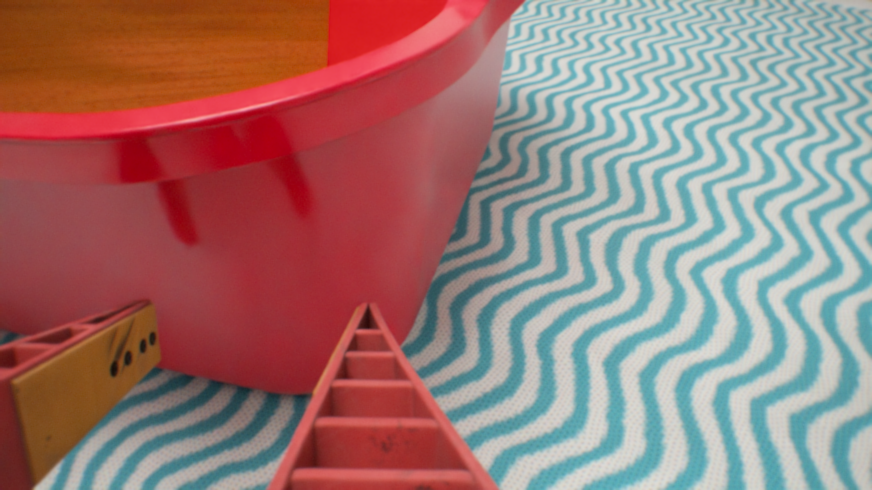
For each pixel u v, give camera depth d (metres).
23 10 0.180
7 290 0.216
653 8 0.592
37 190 0.151
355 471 0.073
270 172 0.141
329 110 0.125
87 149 0.117
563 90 0.441
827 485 0.180
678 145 0.364
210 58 0.234
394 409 0.102
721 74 0.448
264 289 0.170
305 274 0.170
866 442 0.191
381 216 0.174
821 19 0.545
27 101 0.190
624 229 0.300
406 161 0.170
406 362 0.111
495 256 0.290
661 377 0.224
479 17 0.156
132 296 0.186
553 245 0.294
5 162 0.125
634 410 0.213
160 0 0.212
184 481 0.202
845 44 0.489
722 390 0.216
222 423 0.222
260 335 0.187
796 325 0.238
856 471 0.183
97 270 0.179
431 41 0.139
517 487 0.193
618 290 0.264
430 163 0.190
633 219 0.306
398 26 0.390
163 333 0.203
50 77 0.193
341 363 0.112
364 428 0.086
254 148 0.122
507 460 0.201
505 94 0.442
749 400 0.211
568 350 0.239
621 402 0.216
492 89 0.310
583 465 0.197
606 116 0.402
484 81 0.270
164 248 0.157
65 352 0.116
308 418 0.087
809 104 0.398
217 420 0.223
